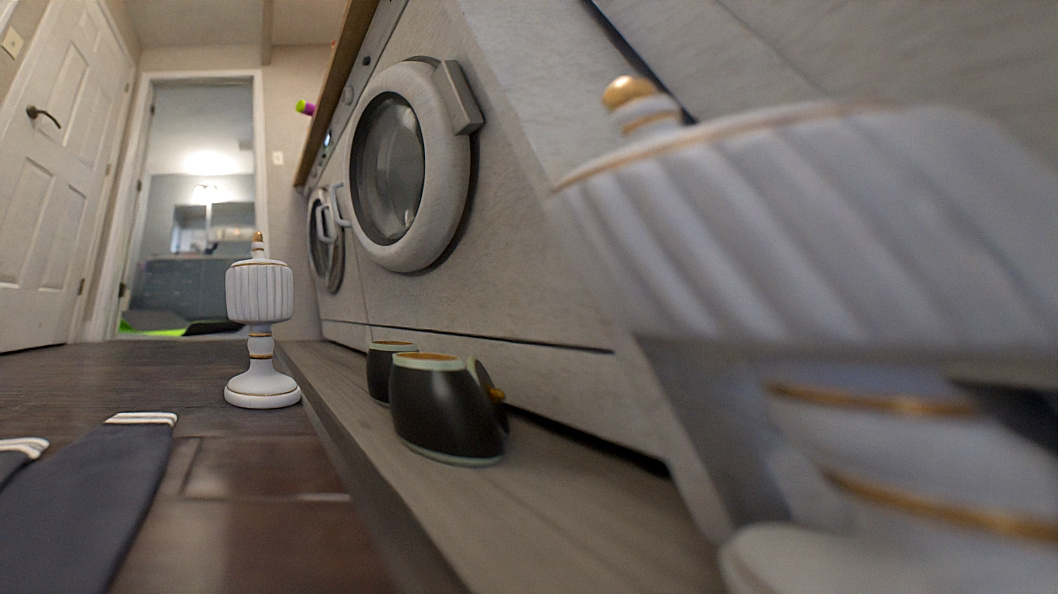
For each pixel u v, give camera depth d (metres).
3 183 1.073
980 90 0.180
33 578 0.157
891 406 0.124
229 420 0.404
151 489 0.238
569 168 0.285
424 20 0.565
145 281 3.538
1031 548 0.104
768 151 0.136
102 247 1.749
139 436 0.331
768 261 0.131
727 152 0.146
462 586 0.156
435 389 0.310
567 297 0.317
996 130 0.120
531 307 0.358
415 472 0.270
